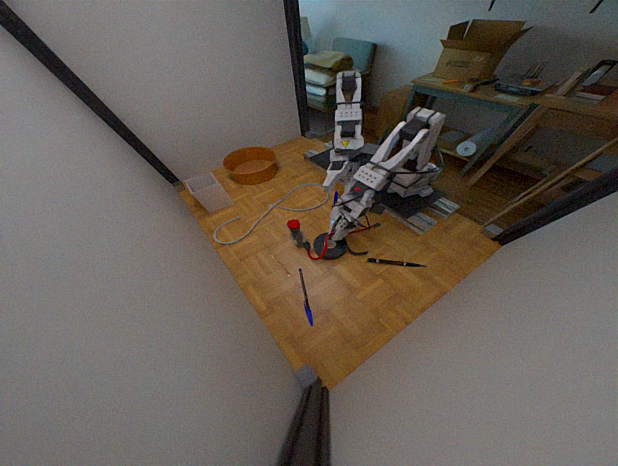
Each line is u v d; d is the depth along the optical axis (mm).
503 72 1462
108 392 86
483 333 176
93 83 432
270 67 593
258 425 157
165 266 214
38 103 232
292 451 152
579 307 128
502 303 204
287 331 389
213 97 571
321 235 494
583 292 138
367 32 2090
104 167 266
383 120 2192
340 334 380
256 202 617
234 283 430
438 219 528
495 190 1728
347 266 464
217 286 317
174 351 137
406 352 258
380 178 333
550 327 129
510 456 80
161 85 493
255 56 553
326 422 207
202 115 590
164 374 117
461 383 137
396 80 2183
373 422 164
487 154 1844
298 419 201
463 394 126
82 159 226
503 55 1439
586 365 92
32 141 169
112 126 480
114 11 380
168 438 94
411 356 235
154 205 336
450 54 1479
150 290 162
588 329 109
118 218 201
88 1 358
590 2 1139
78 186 180
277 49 569
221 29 477
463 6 1495
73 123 284
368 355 356
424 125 303
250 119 676
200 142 643
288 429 192
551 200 1094
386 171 332
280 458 145
